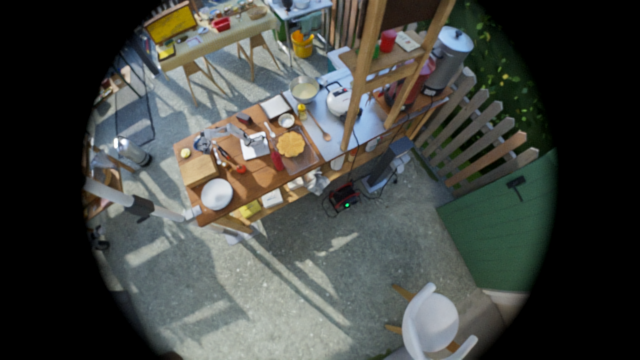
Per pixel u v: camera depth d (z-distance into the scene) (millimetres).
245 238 2024
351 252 1987
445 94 1445
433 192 2198
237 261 1949
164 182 2216
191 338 1694
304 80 1473
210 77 2364
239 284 1878
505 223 1345
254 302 1827
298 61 2841
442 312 1386
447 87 1470
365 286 1883
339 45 2731
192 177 1236
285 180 1299
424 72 1065
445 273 1915
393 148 1484
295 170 1299
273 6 2200
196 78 2747
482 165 1640
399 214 2116
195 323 1744
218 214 1222
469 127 1593
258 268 1931
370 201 2161
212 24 1909
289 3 2043
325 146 1382
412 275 1914
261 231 2049
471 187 1858
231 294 1845
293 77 2734
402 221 2091
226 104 2580
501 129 1345
